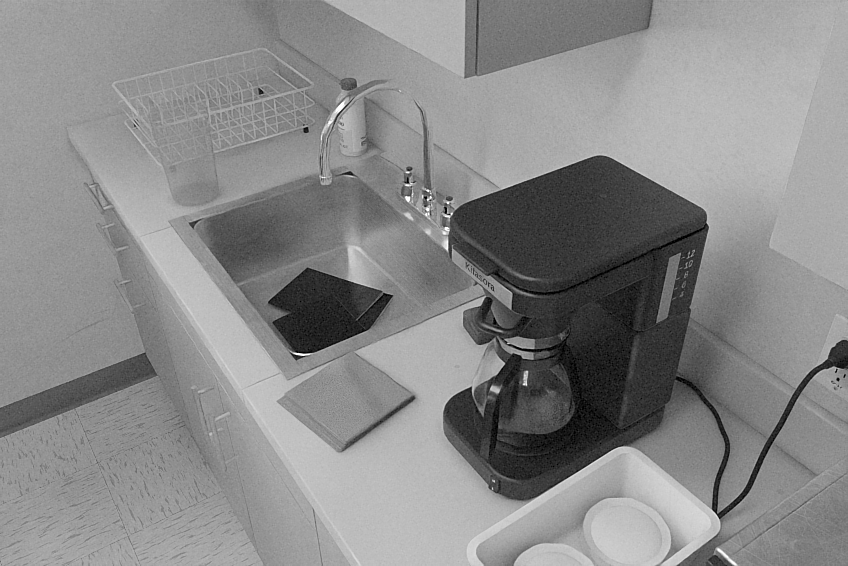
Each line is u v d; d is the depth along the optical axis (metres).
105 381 2.563
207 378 1.703
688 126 1.137
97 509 2.225
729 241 1.146
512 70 1.436
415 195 1.736
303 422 1.231
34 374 2.414
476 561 0.931
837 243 0.633
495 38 0.991
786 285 1.088
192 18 2.137
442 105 1.678
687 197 1.185
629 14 1.099
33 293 2.282
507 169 1.557
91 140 2.023
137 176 1.869
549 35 1.038
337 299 1.749
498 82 1.484
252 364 1.342
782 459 1.158
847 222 0.620
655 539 0.995
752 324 1.163
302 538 1.425
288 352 1.360
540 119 1.416
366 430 1.212
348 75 2.008
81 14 1.982
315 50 2.124
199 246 1.624
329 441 1.199
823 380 1.084
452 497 1.115
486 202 1.014
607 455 1.054
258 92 2.242
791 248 0.672
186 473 2.321
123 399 2.568
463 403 1.196
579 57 1.277
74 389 2.515
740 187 1.096
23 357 2.365
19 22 1.916
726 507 1.067
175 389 2.242
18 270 2.223
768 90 1.007
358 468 1.160
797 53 0.956
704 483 1.126
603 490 1.070
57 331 2.384
